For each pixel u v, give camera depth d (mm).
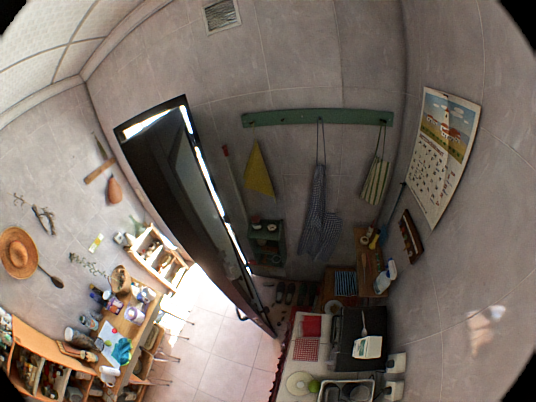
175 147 396
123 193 1388
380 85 532
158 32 523
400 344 404
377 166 708
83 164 934
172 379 1015
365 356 378
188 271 2143
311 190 1001
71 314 652
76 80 625
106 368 477
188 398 860
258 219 1188
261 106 751
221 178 1112
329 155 830
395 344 439
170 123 406
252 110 774
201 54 613
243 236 1485
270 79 655
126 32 485
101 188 1140
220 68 655
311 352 662
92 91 798
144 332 879
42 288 459
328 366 562
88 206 1011
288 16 438
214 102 781
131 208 1491
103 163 1136
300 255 1364
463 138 231
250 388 982
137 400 660
